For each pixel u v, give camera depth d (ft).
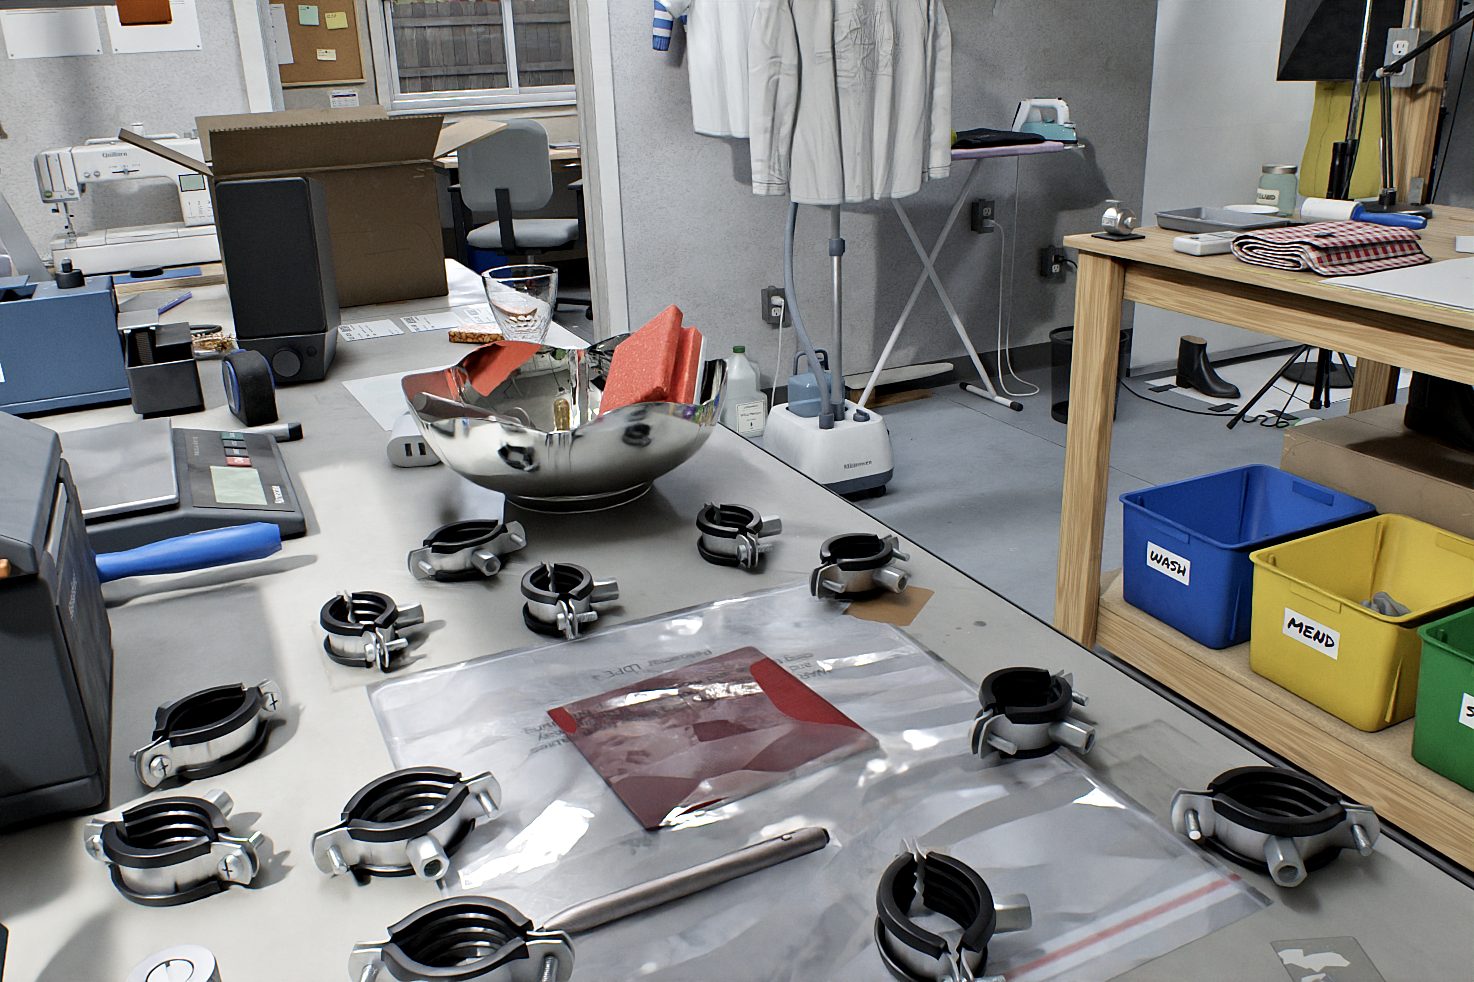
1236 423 12.645
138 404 3.934
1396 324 5.576
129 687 2.273
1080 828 1.778
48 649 1.774
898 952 1.501
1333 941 1.535
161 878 1.667
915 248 13.887
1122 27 14.213
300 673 2.307
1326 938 1.541
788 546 2.810
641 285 12.535
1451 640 5.960
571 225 18.040
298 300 4.264
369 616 2.445
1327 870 1.667
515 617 2.506
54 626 1.771
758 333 13.323
